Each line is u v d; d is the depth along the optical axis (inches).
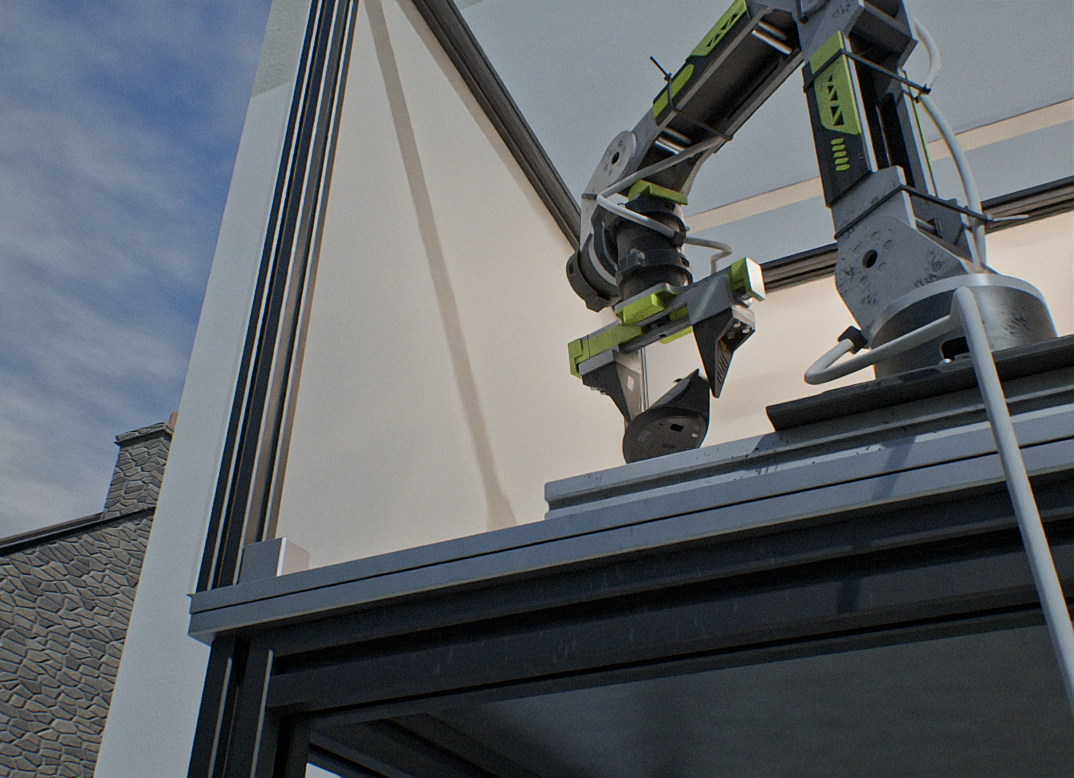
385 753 26.23
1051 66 65.59
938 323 19.04
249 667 23.17
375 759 25.87
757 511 19.43
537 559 20.93
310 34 35.58
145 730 69.81
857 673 25.85
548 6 92.20
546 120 84.29
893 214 24.84
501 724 29.48
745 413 57.69
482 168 48.36
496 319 45.60
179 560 76.69
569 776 34.11
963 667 25.44
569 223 57.03
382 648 22.42
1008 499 18.02
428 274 40.35
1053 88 64.68
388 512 33.43
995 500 18.10
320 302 32.66
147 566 77.84
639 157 36.94
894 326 22.70
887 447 19.52
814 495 19.12
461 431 39.75
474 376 42.04
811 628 18.65
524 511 43.45
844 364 20.51
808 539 19.16
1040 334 21.53
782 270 60.12
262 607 23.37
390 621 22.18
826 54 28.78
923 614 18.09
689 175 37.79
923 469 18.50
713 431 57.97
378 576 22.47
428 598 22.13
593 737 30.49
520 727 29.71
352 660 22.59
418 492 35.55
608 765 32.98
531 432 46.23
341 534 30.70
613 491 21.81
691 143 38.02
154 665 72.45
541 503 45.35
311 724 23.48
